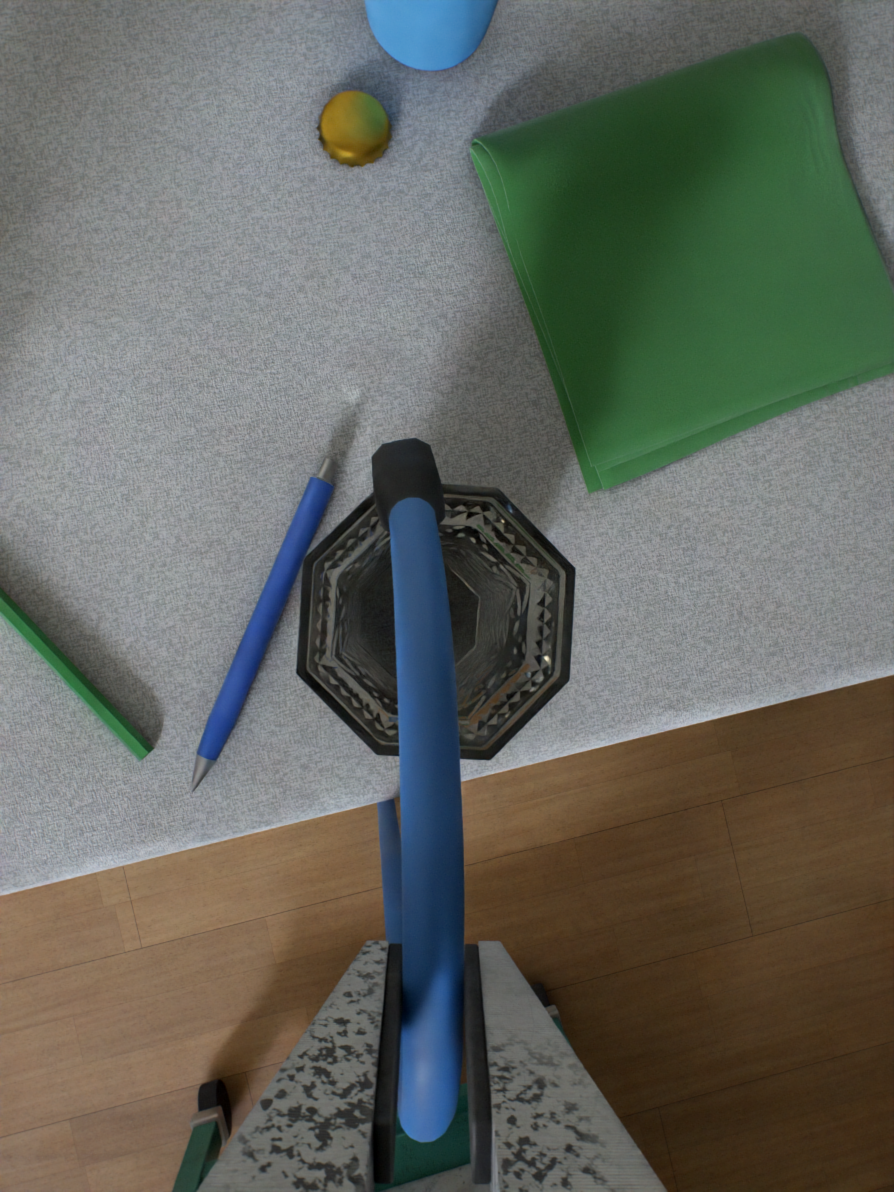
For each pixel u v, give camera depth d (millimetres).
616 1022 1268
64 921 1215
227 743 370
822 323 385
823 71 378
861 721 1301
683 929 1277
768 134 378
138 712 367
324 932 1240
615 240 380
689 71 379
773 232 386
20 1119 1207
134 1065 1219
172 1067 1222
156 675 368
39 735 364
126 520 368
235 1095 1228
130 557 368
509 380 381
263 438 373
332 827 1243
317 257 376
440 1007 114
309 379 374
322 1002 1238
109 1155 1214
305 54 377
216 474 371
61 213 368
